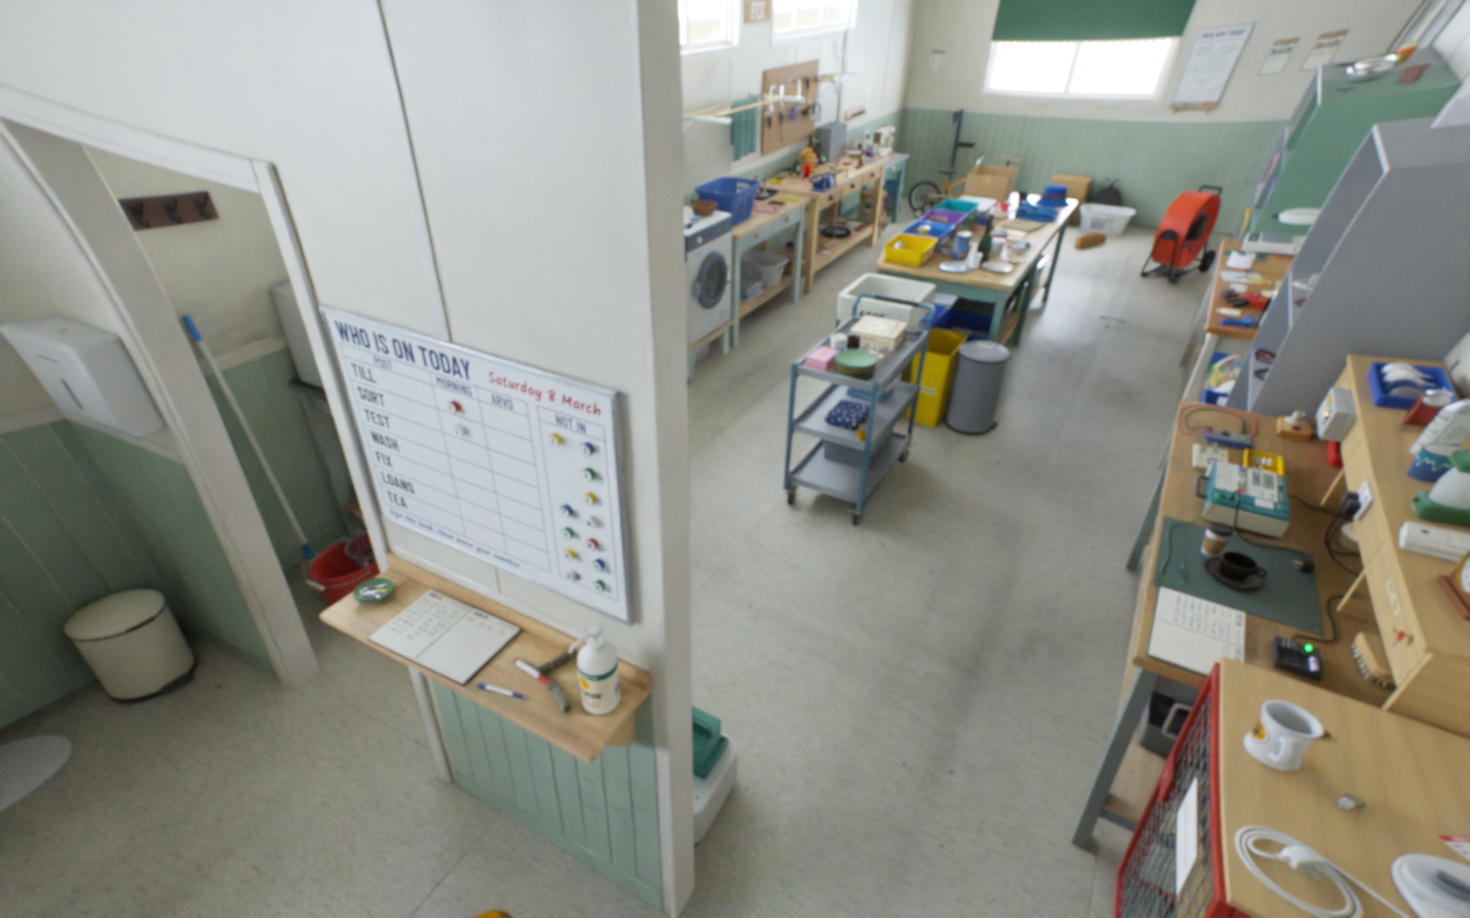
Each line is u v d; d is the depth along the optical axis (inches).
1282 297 155.05
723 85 238.03
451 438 72.45
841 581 149.78
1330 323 125.07
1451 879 61.91
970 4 353.60
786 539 160.69
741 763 115.27
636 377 57.84
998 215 242.55
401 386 72.50
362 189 63.30
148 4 65.22
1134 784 103.04
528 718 72.40
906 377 205.33
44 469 115.92
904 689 127.55
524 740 95.05
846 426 159.72
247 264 129.49
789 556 155.99
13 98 79.15
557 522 70.38
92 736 120.88
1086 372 229.67
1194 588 96.04
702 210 212.36
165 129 72.27
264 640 122.03
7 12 73.89
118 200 113.75
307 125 62.98
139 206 115.56
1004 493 176.09
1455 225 115.98
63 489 118.12
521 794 102.72
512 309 61.11
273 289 130.44
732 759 106.88
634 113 47.74
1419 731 74.76
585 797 93.89
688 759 84.89
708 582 149.00
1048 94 355.15
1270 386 132.25
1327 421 113.49
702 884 100.29
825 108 305.90
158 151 73.31
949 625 140.19
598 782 90.48
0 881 105.97
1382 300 121.62
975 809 109.77
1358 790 69.18
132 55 69.27
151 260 118.66
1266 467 118.87
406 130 57.64
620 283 54.42
